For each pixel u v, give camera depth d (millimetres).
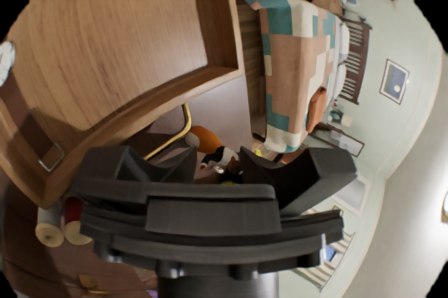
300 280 1723
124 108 99
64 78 54
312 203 58
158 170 63
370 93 1767
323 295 1386
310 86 1138
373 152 2325
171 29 88
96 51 62
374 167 2450
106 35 60
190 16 90
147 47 86
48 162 64
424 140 863
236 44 110
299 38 781
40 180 58
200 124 169
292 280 1763
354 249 1715
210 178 234
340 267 1614
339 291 1324
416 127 1105
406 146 1476
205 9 93
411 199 938
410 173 1193
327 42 1054
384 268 777
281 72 1087
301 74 989
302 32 733
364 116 2141
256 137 1946
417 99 865
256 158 104
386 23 606
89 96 74
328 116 2553
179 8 80
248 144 265
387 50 958
